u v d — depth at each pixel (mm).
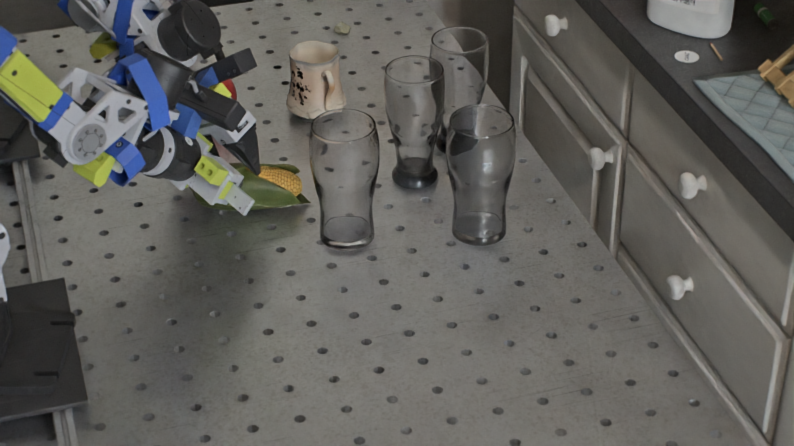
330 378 1605
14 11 3479
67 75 1578
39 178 1942
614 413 1550
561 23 2138
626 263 2076
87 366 1629
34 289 1696
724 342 1808
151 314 1698
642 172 1967
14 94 1453
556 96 2233
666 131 1868
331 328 1674
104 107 1537
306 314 1695
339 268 1769
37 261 1758
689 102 1745
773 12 1922
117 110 1551
